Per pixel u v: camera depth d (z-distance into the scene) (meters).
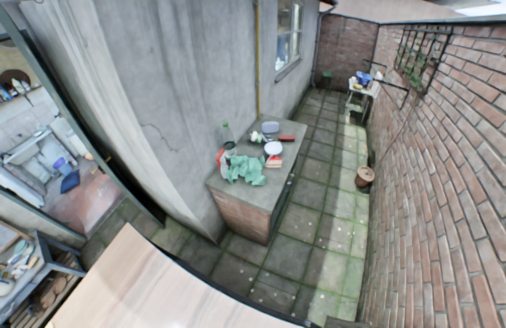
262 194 0.951
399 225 1.006
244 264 1.360
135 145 0.660
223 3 0.650
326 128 2.899
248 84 1.185
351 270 1.260
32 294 0.613
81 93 0.680
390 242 1.026
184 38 0.552
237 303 0.517
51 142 1.824
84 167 2.154
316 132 2.806
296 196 1.909
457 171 0.573
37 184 1.534
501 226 0.280
